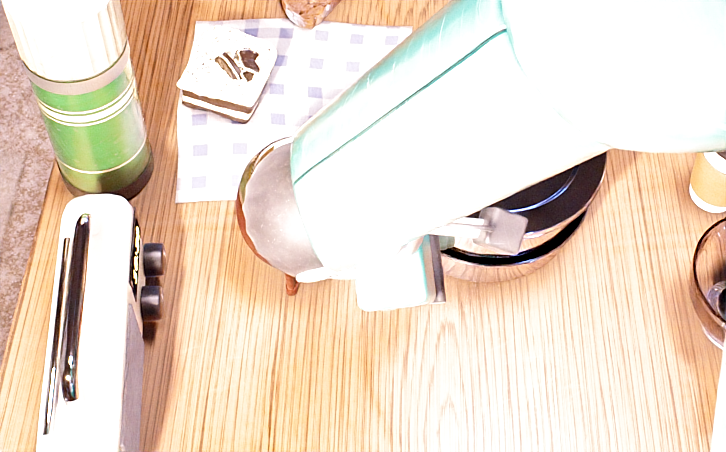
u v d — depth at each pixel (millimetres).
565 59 312
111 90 819
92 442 687
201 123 989
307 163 489
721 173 917
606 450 830
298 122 1000
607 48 295
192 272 895
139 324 812
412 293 666
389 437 822
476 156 385
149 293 819
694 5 264
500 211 632
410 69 400
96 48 776
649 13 278
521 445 827
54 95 804
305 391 839
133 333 767
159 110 996
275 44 1057
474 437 828
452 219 456
